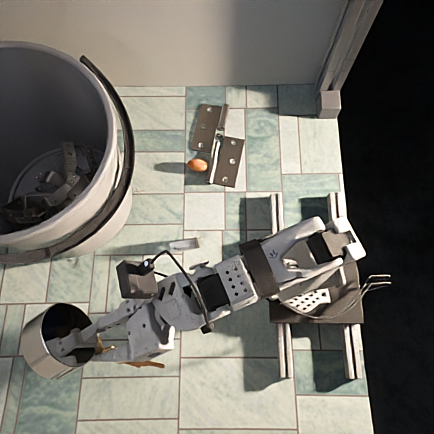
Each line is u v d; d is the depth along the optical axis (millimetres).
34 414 637
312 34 680
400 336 1475
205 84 803
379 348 1464
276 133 776
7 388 649
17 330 674
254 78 787
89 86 552
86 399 641
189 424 629
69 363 411
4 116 649
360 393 639
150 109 795
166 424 629
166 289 439
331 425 626
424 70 1805
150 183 749
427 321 1490
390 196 1634
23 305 686
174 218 728
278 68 760
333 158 758
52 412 637
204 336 666
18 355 663
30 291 693
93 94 564
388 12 1899
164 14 637
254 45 702
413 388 1425
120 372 652
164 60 737
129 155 573
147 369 652
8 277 700
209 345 662
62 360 406
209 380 646
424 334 1477
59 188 718
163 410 635
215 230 720
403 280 1534
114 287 692
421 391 1422
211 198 738
